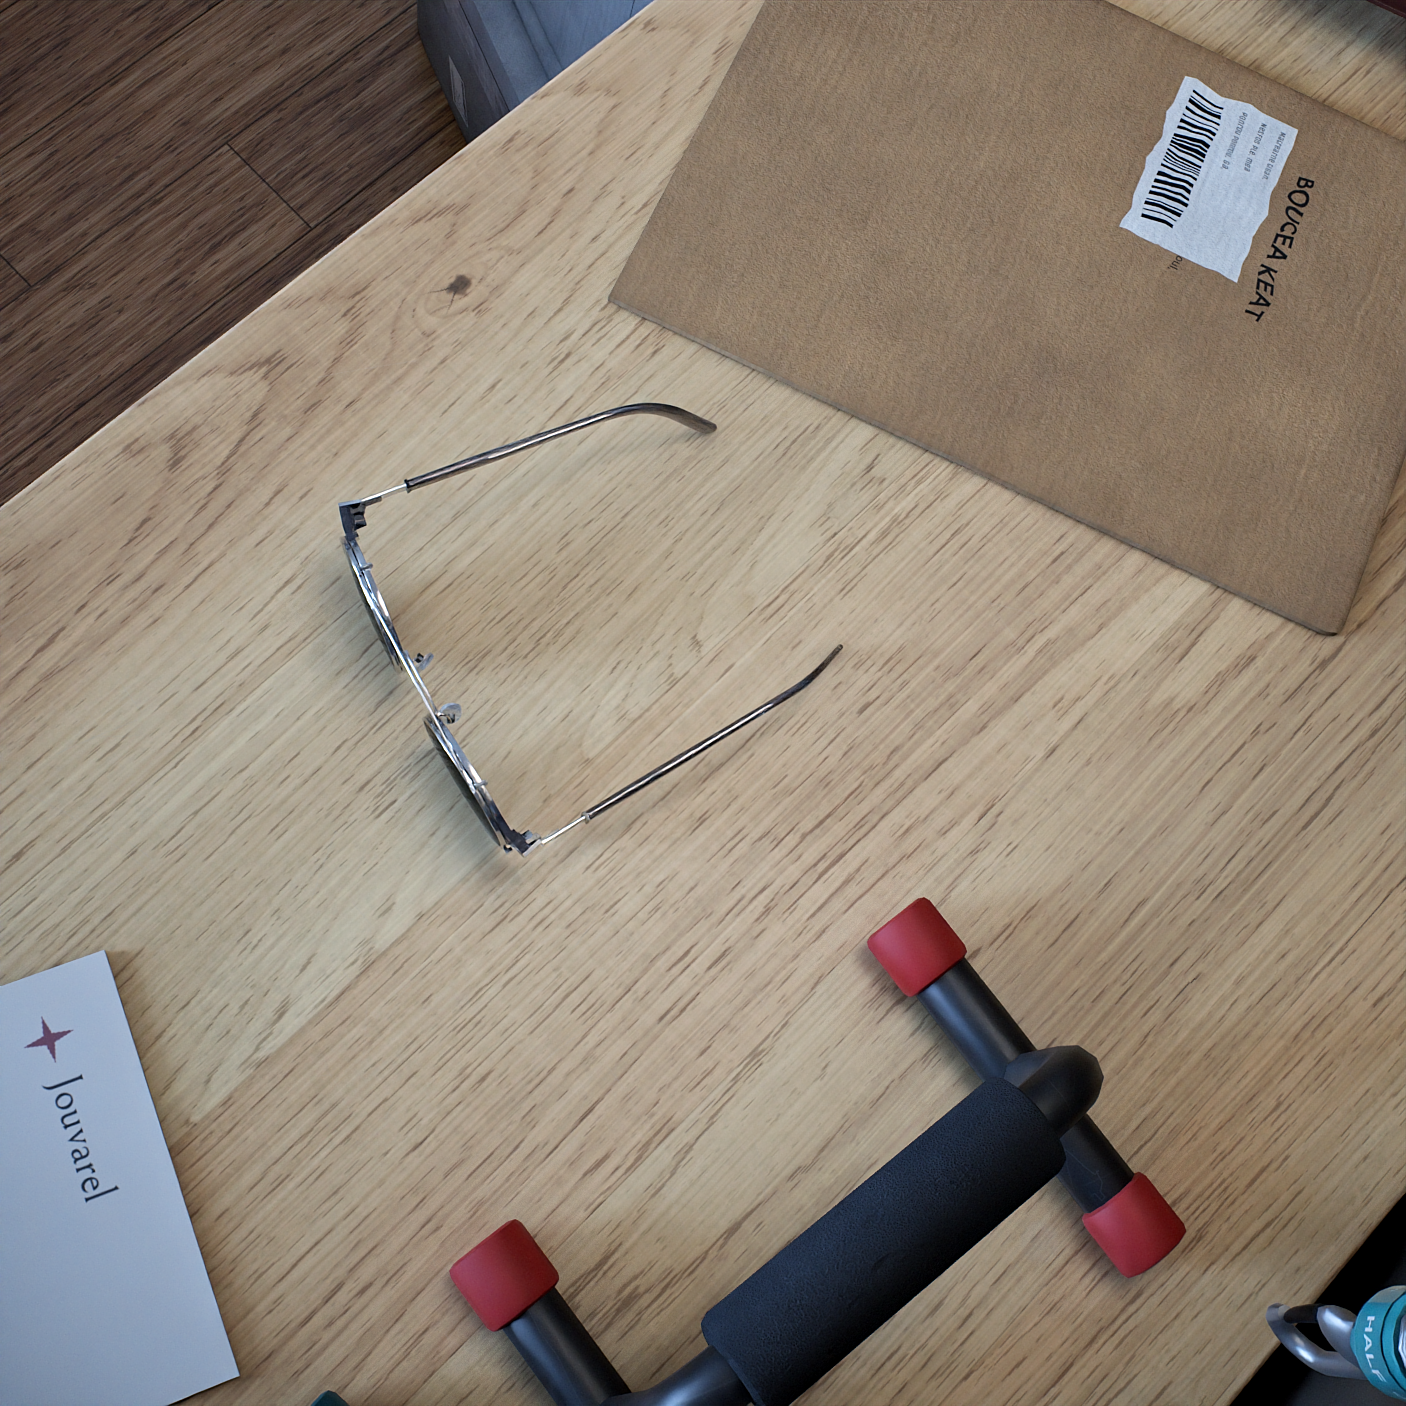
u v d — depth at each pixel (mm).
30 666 746
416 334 806
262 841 741
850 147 854
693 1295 720
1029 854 784
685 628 788
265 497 778
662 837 764
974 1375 727
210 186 1756
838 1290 602
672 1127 735
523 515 791
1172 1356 739
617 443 806
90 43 1776
